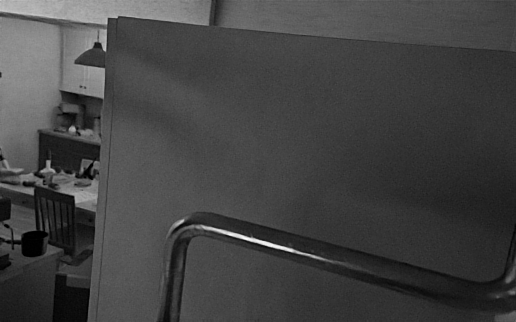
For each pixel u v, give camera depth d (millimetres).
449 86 513
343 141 564
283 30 1040
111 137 696
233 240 374
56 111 5849
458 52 505
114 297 734
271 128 597
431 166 530
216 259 655
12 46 5127
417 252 549
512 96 492
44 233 2330
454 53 507
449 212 529
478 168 513
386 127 543
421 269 330
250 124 608
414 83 525
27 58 5326
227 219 381
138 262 708
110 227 720
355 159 561
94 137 5583
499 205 510
